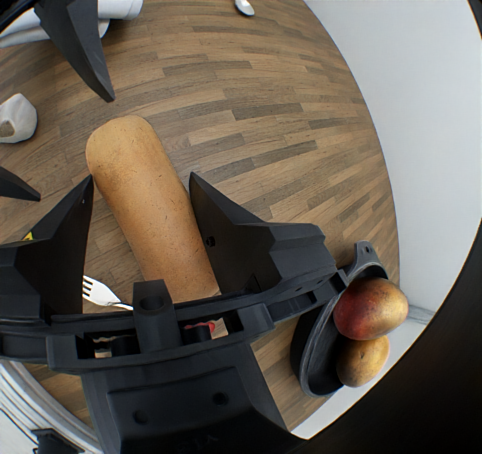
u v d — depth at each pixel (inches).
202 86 8.49
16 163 4.65
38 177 5.38
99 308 6.92
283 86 10.81
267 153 10.39
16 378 3.25
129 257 7.56
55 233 2.09
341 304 11.84
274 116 10.53
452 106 8.19
